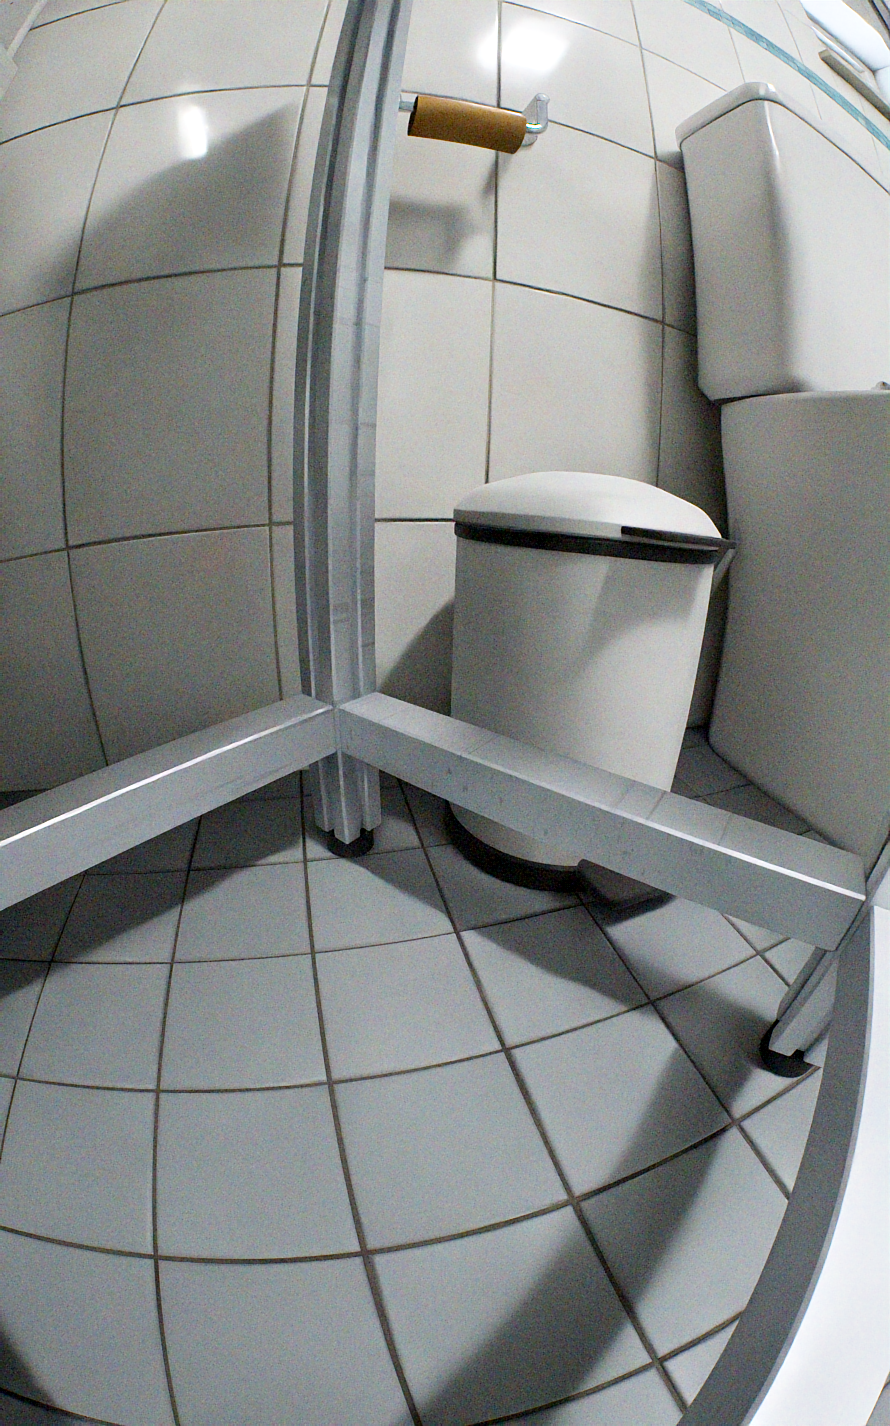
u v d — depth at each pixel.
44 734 0.426
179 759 0.265
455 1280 0.126
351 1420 0.054
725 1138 0.183
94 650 0.415
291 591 0.455
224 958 0.297
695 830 0.222
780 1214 0.132
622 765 0.334
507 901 0.367
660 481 0.510
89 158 0.195
